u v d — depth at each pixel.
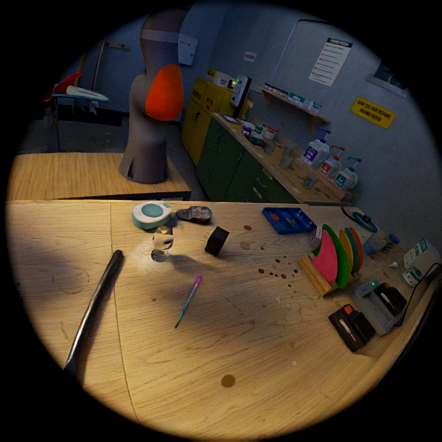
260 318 0.474
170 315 0.406
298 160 1.668
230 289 0.508
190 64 3.247
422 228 1.056
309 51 1.660
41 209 0.468
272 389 0.357
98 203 0.563
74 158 0.831
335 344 0.483
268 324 0.469
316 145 1.538
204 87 2.545
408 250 1.129
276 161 1.510
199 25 2.928
